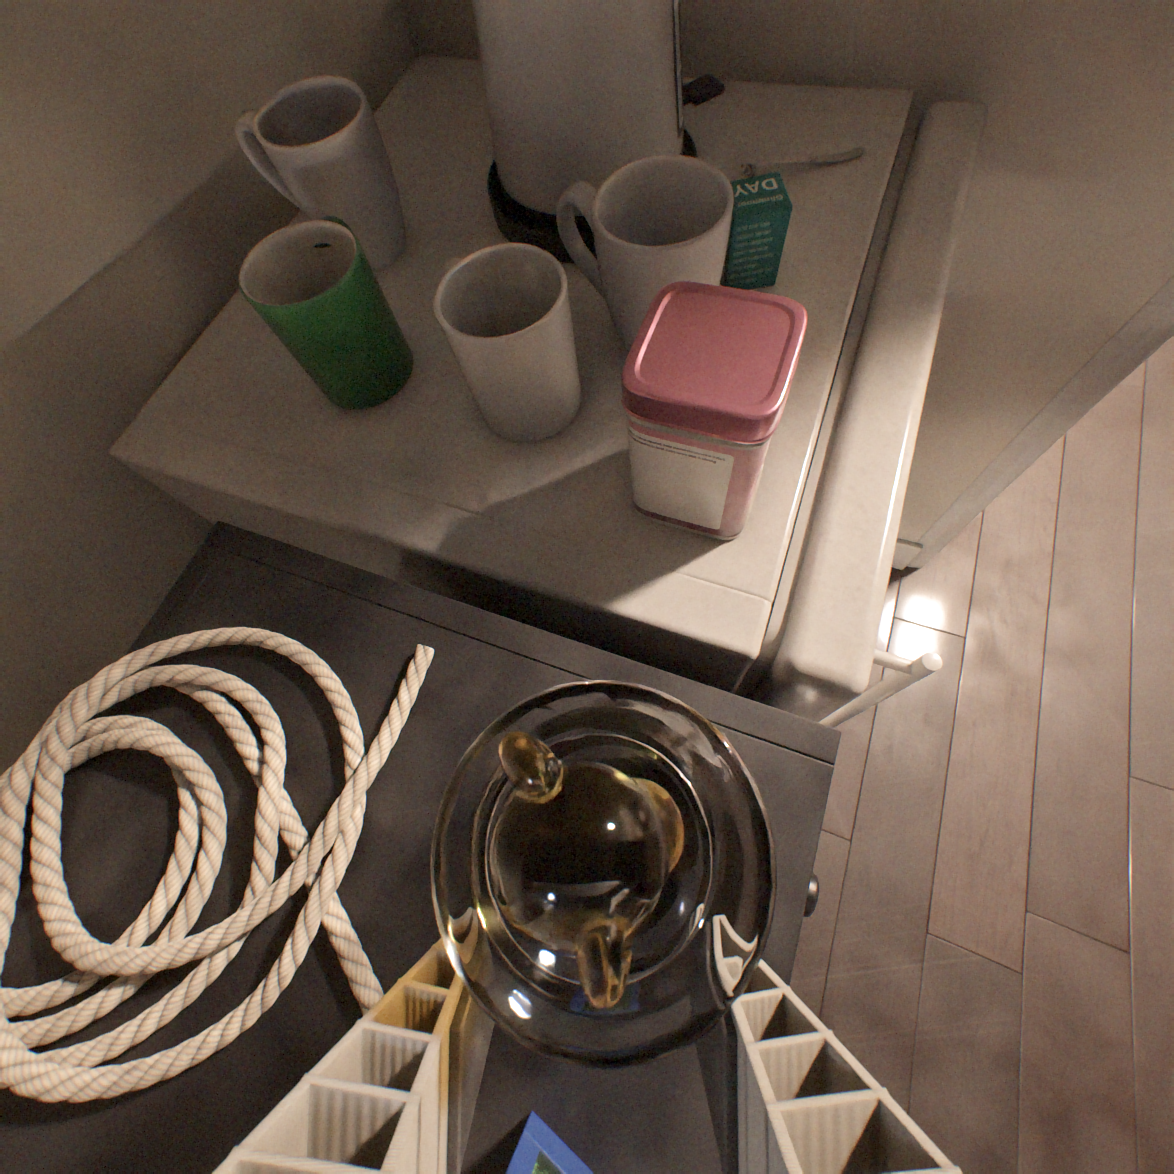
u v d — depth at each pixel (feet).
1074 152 1.742
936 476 3.105
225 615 0.941
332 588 0.941
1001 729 3.504
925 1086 2.907
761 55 1.784
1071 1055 2.903
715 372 0.839
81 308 1.399
